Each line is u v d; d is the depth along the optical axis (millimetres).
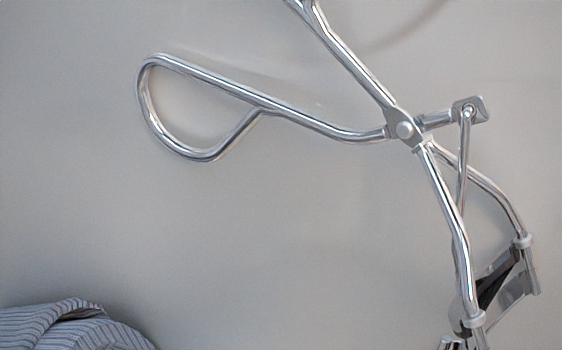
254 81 157
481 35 132
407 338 174
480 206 149
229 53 157
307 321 185
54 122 189
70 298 210
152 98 171
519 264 152
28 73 184
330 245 170
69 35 173
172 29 160
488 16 130
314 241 171
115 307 215
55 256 216
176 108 170
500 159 142
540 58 129
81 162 191
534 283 147
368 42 142
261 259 181
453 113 128
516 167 142
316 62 149
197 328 204
